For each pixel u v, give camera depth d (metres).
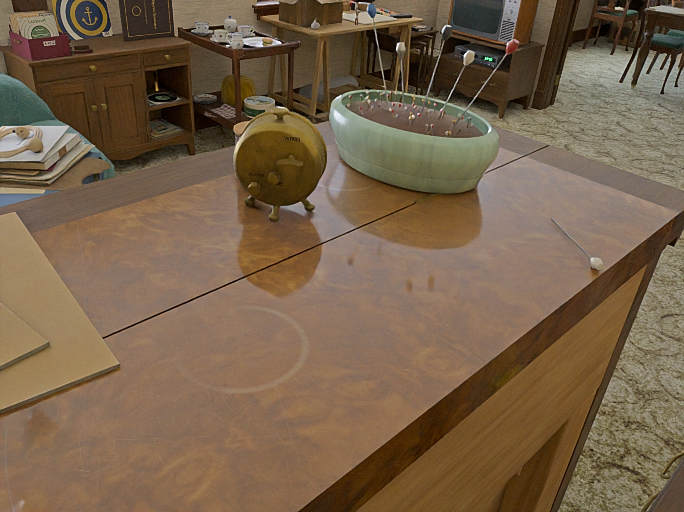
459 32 5.095
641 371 2.440
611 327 0.641
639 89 6.171
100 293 0.429
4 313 0.394
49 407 0.337
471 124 0.600
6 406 0.331
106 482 0.298
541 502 0.776
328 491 0.306
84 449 0.314
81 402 0.341
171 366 0.371
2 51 3.242
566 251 0.525
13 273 0.437
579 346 0.578
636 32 7.829
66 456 0.310
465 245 0.522
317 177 0.519
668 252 3.297
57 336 0.383
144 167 3.779
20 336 0.376
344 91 4.635
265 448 0.323
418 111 0.621
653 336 2.644
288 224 0.533
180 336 0.395
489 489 0.563
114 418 0.333
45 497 0.289
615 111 5.463
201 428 0.331
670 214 0.602
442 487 0.461
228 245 0.496
